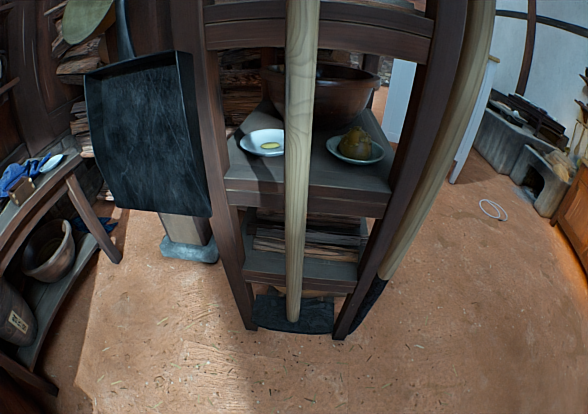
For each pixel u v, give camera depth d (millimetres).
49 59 612
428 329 726
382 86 3893
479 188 1436
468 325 718
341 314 614
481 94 1018
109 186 182
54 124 790
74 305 708
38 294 570
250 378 615
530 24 1177
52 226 700
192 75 135
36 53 500
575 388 305
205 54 223
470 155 1861
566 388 344
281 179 339
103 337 642
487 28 102
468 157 1820
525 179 1537
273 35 208
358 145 355
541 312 691
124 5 90
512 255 967
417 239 1058
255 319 430
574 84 890
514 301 765
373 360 659
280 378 620
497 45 2015
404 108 1294
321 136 458
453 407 503
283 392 588
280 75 388
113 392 506
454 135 168
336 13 185
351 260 514
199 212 188
